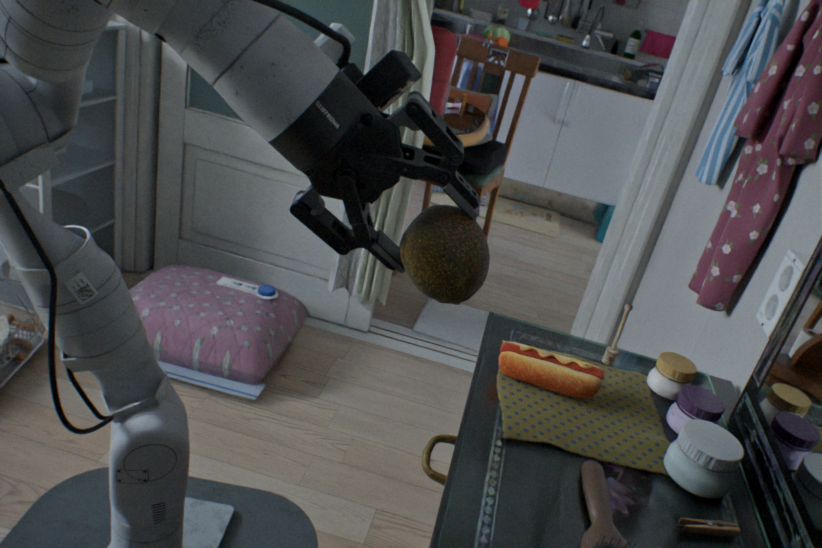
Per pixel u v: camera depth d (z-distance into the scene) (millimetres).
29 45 471
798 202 1061
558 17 4019
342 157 480
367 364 2102
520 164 3854
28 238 625
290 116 435
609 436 860
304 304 2257
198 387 1819
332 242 519
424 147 2782
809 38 1046
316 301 2245
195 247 2236
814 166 1039
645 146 1839
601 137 3720
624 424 893
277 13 434
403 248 502
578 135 3736
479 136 2304
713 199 1516
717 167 1434
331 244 520
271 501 1148
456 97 3050
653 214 1892
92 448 1536
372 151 474
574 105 3641
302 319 2083
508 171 3882
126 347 737
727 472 784
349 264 2094
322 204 511
